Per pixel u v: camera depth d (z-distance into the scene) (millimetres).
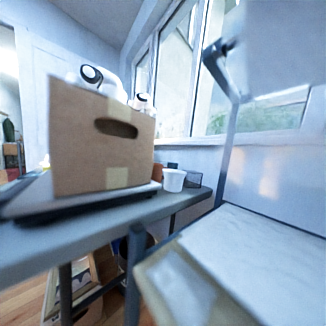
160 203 301
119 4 1117
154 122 287
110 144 213
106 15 1220
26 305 558
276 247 213
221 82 302
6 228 164
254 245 213
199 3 697
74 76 679
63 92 159
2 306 546
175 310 135
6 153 2927
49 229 171
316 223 314
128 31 1360
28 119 1151
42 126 1218
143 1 1076
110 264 799
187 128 784
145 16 1051
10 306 549
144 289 153
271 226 285
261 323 132
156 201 311
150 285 158
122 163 238
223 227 260
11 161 3046
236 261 174
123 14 1195
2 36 1605
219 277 148
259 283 146
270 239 235
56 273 542
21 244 141
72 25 1290
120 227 208
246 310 142
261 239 232
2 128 2916
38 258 136
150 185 303
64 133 165
